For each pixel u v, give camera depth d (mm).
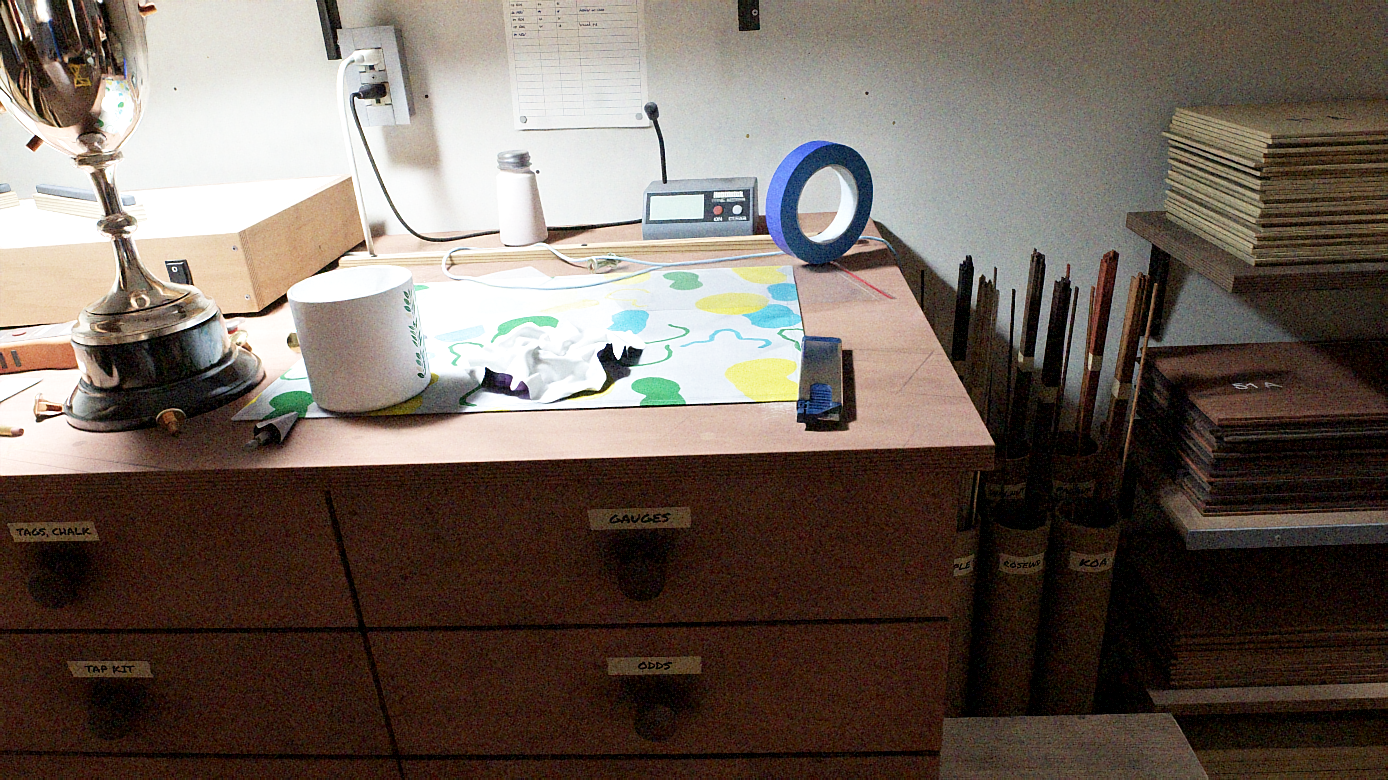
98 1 588
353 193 1121
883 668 652
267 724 705
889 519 601
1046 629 1160
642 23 1085
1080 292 1192
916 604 628
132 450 629
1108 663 1432
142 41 629
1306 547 1230
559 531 618
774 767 695
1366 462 993
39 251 875
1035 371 1240
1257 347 1151
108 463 612
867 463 569
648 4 1077
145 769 734
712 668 659
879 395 636
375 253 1107
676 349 737
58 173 1195
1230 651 1103
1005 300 1201
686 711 677
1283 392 1027
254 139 1165
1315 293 1175
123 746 724
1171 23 1055
